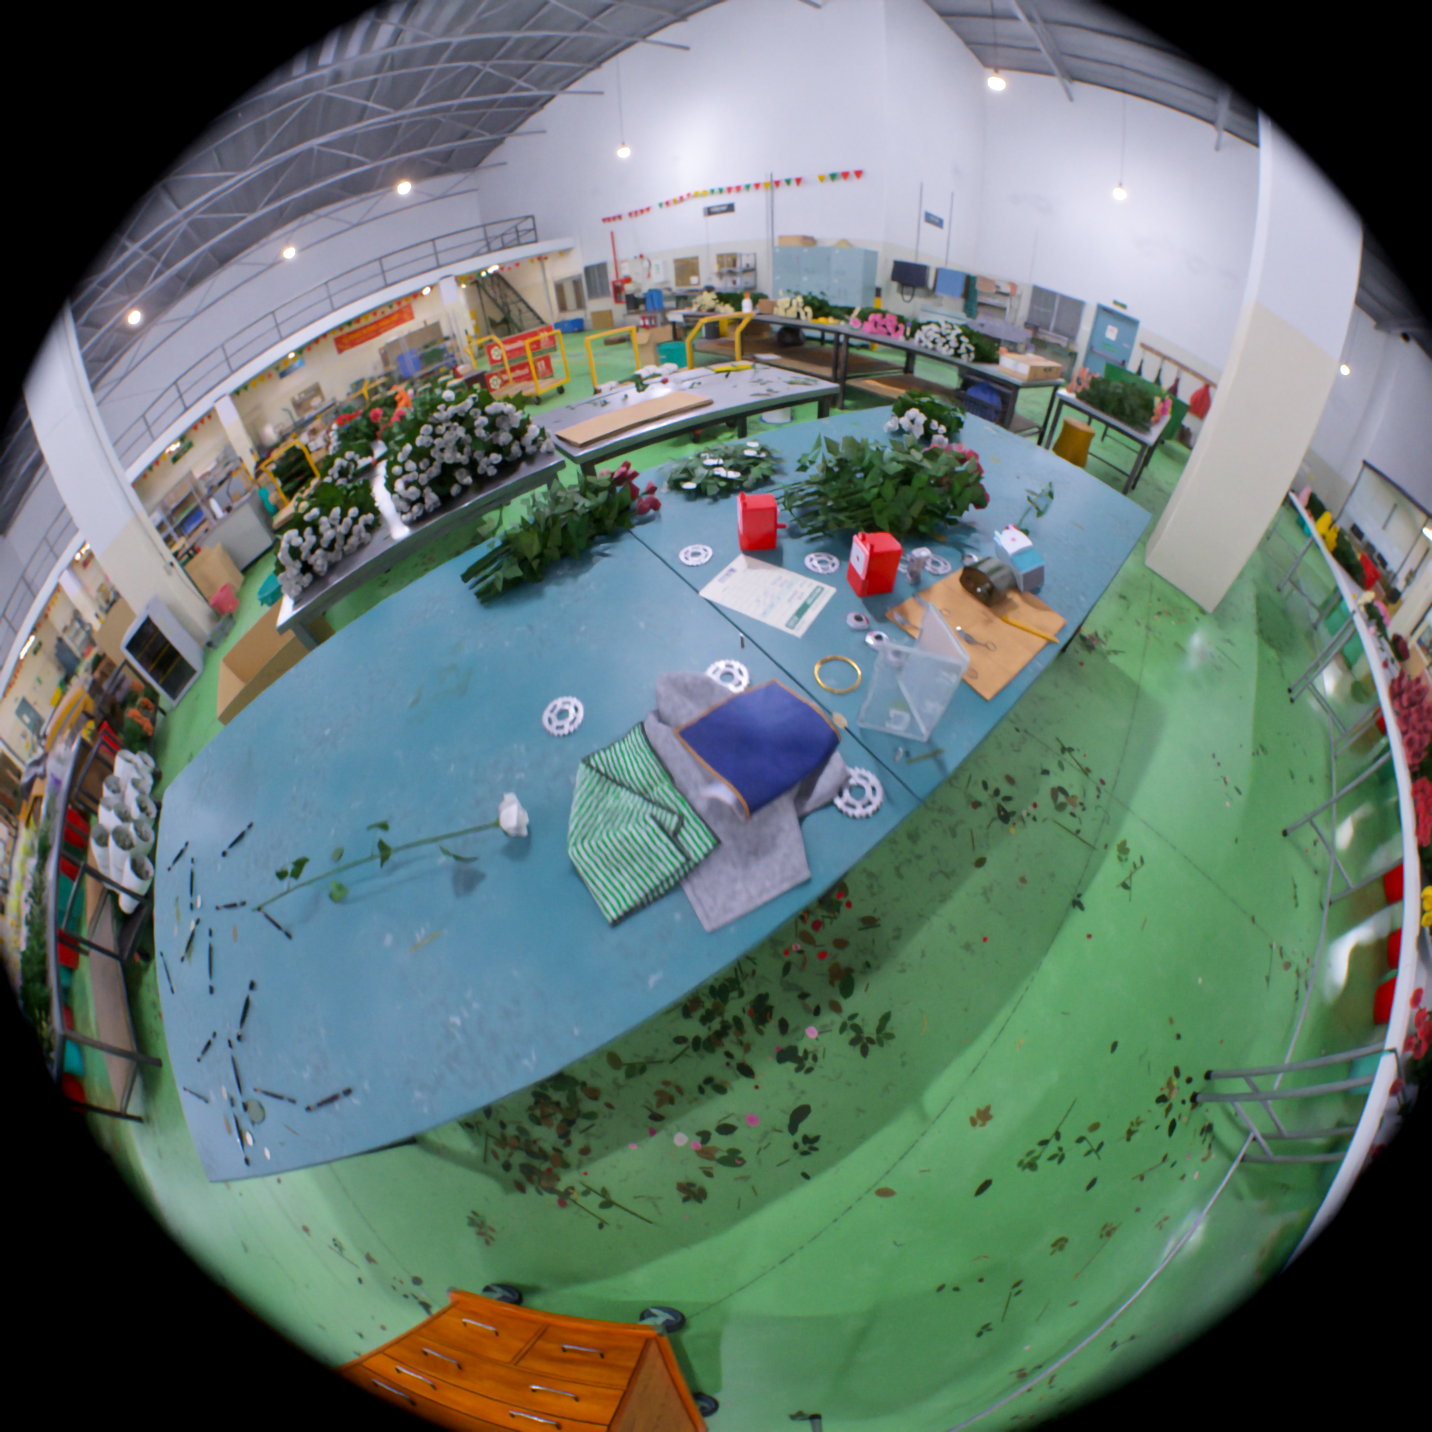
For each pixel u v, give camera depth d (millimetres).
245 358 5324
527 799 572
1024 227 4430
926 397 1309
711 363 4953
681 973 442
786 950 1117
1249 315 631
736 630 747
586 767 574
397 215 5905
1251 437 1099
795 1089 881
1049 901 1123
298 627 927
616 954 454
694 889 496
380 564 1041
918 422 1215
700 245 5994
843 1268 503
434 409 945
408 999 393
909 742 610
